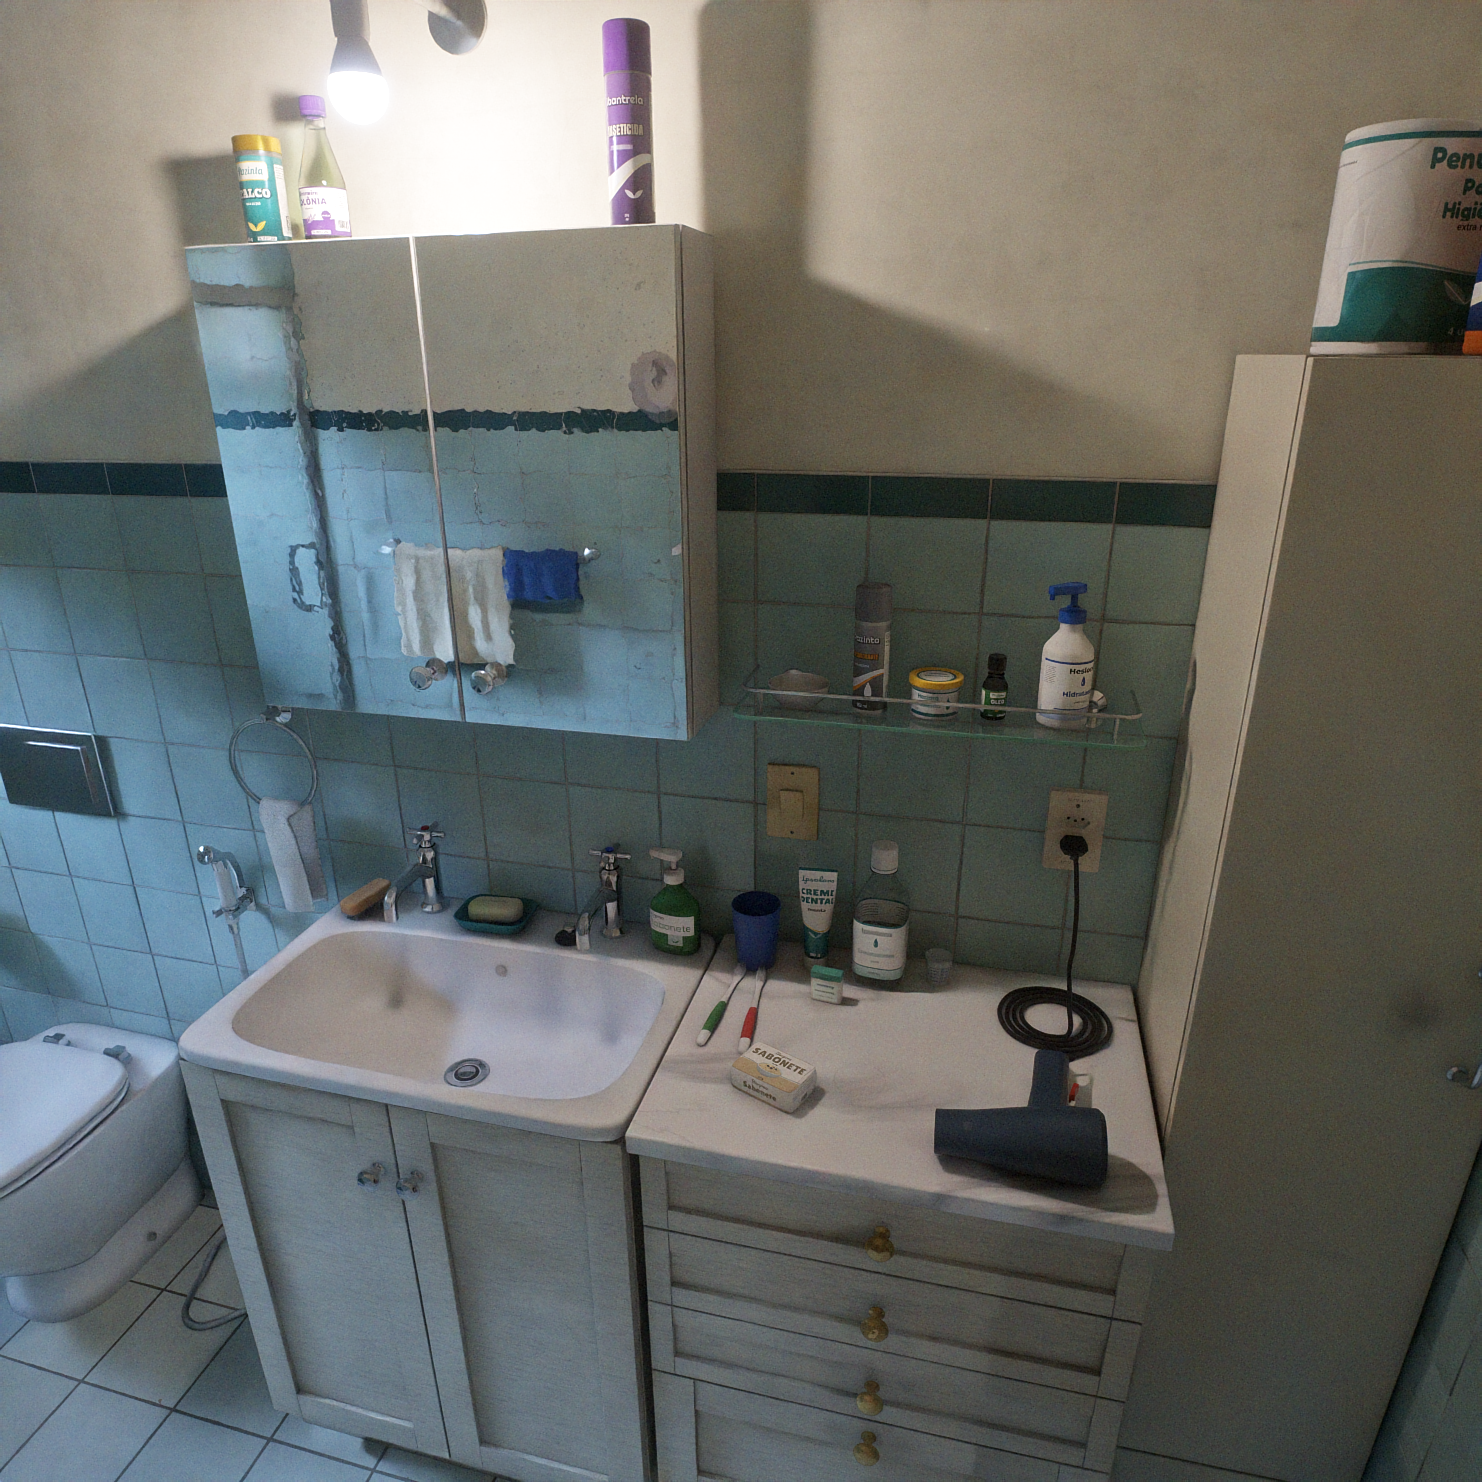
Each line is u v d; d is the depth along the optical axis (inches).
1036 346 47.32
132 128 54.39
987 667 50.18
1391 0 39.53
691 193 48.66
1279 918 40.81
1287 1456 50.70
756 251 48.88
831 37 44.88
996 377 48.23
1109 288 45.71
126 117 54.25
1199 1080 44.31
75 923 77.82
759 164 47.47
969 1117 44.10
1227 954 41.91
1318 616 36.45
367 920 64.31
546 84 48.50
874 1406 48.23
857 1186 44.15
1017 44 43.25
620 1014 60.45
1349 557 35.51
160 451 61.22
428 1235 53.28
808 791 57.70
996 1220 42.95
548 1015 61.93
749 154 47.42
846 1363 49.83
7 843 76.55
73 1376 69.40
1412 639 35.93
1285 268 43.73
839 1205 46.24
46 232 57.90
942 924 58.97
